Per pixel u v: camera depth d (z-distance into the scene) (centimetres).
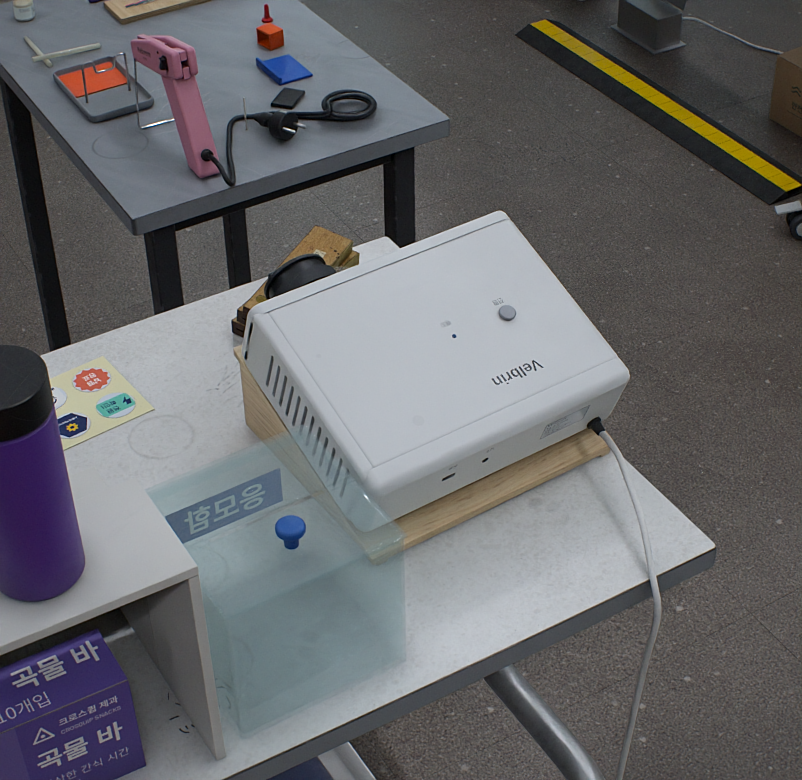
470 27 381.0
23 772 117.9
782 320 287.6
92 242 311.2
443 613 137.5
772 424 265.0
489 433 139.5
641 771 210.1
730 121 344.2
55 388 162.3
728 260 302.7
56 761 119.1
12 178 330.8
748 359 278.8
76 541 108.5
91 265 305.0
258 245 309.2
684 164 330.3
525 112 348.1
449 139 339.5
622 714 217.8
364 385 139.9
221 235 312.1
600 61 362.3
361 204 320.0
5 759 116.0
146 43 190.9
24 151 239.0
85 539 113.7
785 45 372.5
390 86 207.1
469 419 139.8
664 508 147.2
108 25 223.2
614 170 328.7
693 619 231.3
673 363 278.3
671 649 226.9
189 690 124.7
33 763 117.9
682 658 225.5
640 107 347.3
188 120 188.0
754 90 355.2
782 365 277.4
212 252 307.6
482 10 388.3
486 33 378.4
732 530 245.6
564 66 364.2
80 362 165.9
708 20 383.0
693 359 279.1
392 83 207.7
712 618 231.3
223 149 195.3
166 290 196.2
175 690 129.6
